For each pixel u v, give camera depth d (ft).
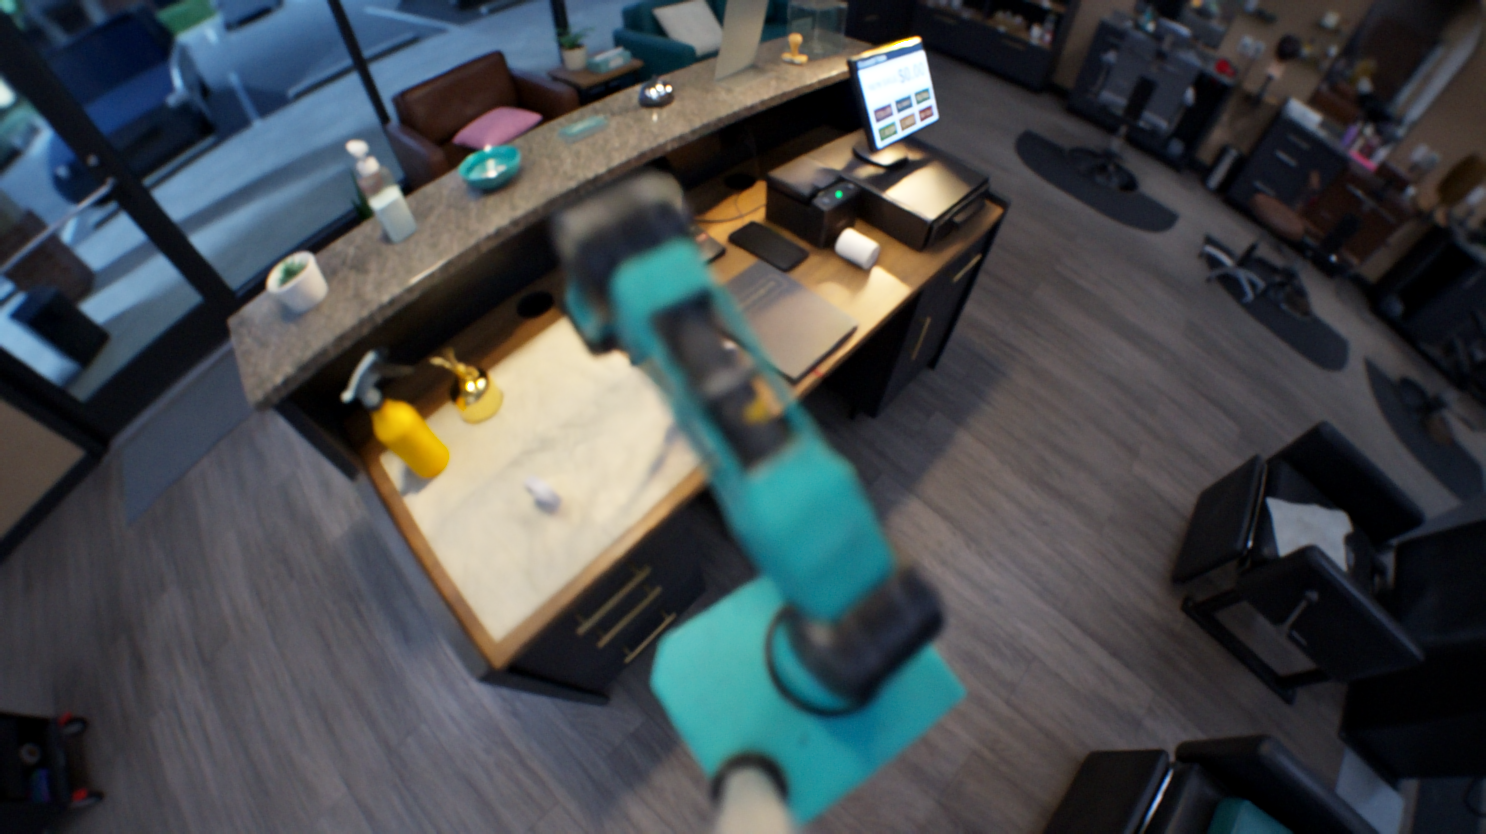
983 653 4.713
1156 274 7.929
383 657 4.485
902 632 1.319
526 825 3.815
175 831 3.188
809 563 1.246
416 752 4.048
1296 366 6.998
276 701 4.104
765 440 1.301
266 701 4.087
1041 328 6.987
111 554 4.686
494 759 4.095
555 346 3.338
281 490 5.379
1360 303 8.388
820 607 1.277
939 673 1.912
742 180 4.432
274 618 4.559
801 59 3.726
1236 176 9.470
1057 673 4.580
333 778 3.804
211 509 5.175
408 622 4.695
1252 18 7.235
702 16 8.358
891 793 4.064
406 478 2.813
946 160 4.148
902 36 13.560
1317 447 3.946
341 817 3.624
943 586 5.071
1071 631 4.797
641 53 8.330
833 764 1.740
